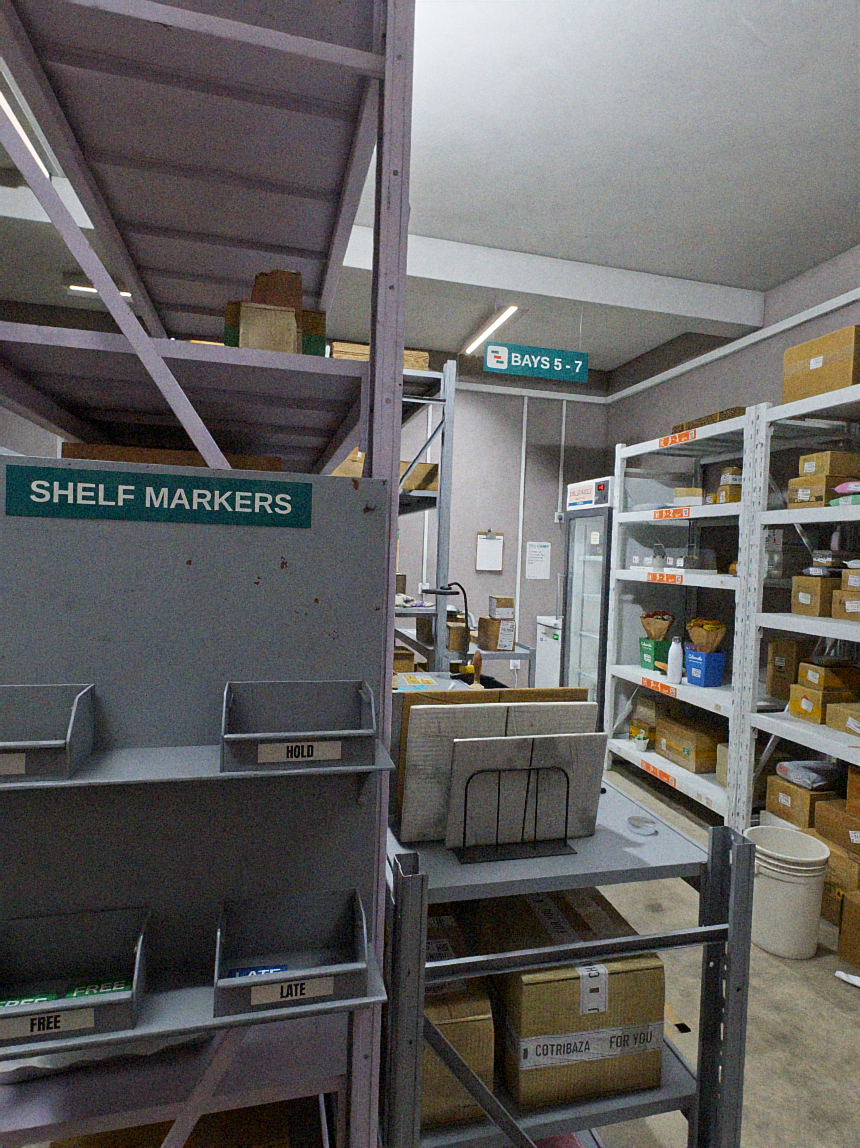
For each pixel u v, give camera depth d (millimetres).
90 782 588
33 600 659
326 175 1191
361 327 4590
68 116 1051
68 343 718
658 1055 976
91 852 682
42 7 837
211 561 701
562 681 4717
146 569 685
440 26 1937
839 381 2579
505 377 5215
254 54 904
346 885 752
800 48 1971
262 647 718
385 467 751
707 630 3442
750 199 2798
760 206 2850
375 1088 775
